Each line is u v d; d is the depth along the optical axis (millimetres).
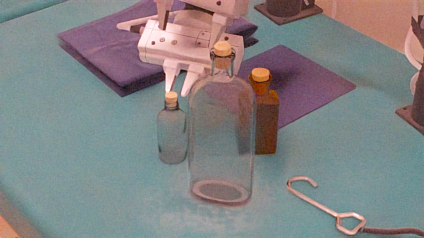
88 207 971
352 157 1054
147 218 953
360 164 1042
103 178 1015
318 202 979
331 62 1257
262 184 1007
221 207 970
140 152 1060
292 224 946
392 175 1025
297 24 1363
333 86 1193
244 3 927
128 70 1193
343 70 1237
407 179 1019
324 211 963
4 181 1021
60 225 947
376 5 1403
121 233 933
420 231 922
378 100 1168
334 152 1063
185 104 1155
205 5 928
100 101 1160
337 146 1074
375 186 1006
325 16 1394
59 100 1162
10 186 1011
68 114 1132
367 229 932
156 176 1018
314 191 996
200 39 1027
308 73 1223
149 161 1044
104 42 1262
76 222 950
